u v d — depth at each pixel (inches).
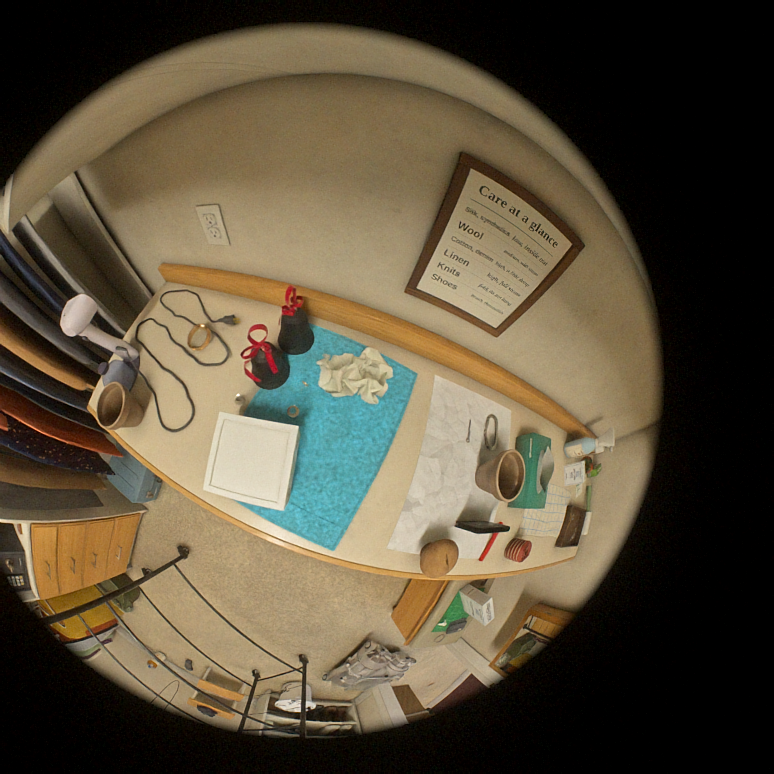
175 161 8.91
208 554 39.56
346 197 10.12
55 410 15.56
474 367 16.98
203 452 16.45
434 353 18.29
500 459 11.88
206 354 19.91
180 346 20.10
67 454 19.05
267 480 12.14
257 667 22.46
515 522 12.33
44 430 14.06
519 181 3.75
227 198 12.27
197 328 20.39
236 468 12.39
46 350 13.84
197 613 31.05
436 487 14.95
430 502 14.50
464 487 14.68
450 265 10.94
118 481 37.38
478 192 5.84
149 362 19.77
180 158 8.68
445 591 21.95
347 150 7.14
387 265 13.75
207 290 23.29
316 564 39.36
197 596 33.76
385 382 17.89
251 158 8.79
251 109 5.25
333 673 19.50
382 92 3.12
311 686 17.87
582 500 10.25
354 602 34.30
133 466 39.19
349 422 17.19
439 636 15.80
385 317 17.95
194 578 36.20
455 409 17.47
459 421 17.02
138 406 16.63
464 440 16.32
